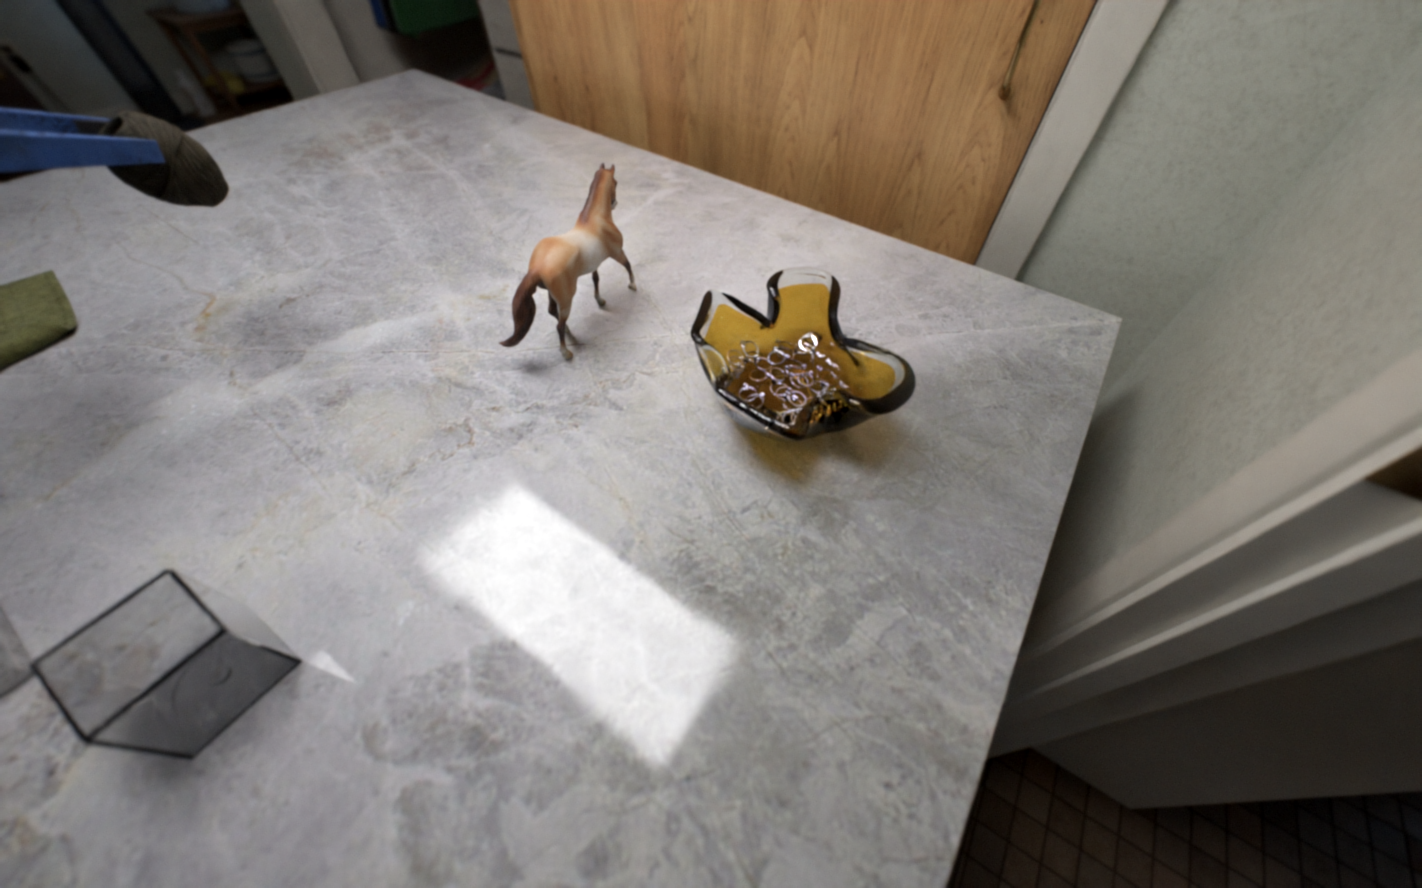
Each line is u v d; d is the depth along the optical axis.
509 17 1.529
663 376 0.589
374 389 0.563
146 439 0.511
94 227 0.749
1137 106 0.643
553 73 1.134
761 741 0.362
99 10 2.228
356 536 0.452
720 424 0.546
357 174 0.876
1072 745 0.893
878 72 0.789
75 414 0.529
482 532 0.458
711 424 0.546
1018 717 0.739
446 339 0.618
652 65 0.990
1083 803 0.933
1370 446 0.316
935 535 0.469
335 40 1.624
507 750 0.354
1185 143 0.641
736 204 0.849
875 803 0.341
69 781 0.336
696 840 0.326
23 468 0.486
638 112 1.078
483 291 0.680
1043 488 0.506
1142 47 0.598
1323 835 0.913
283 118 1.014
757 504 0.485
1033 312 0.687
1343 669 0.504
